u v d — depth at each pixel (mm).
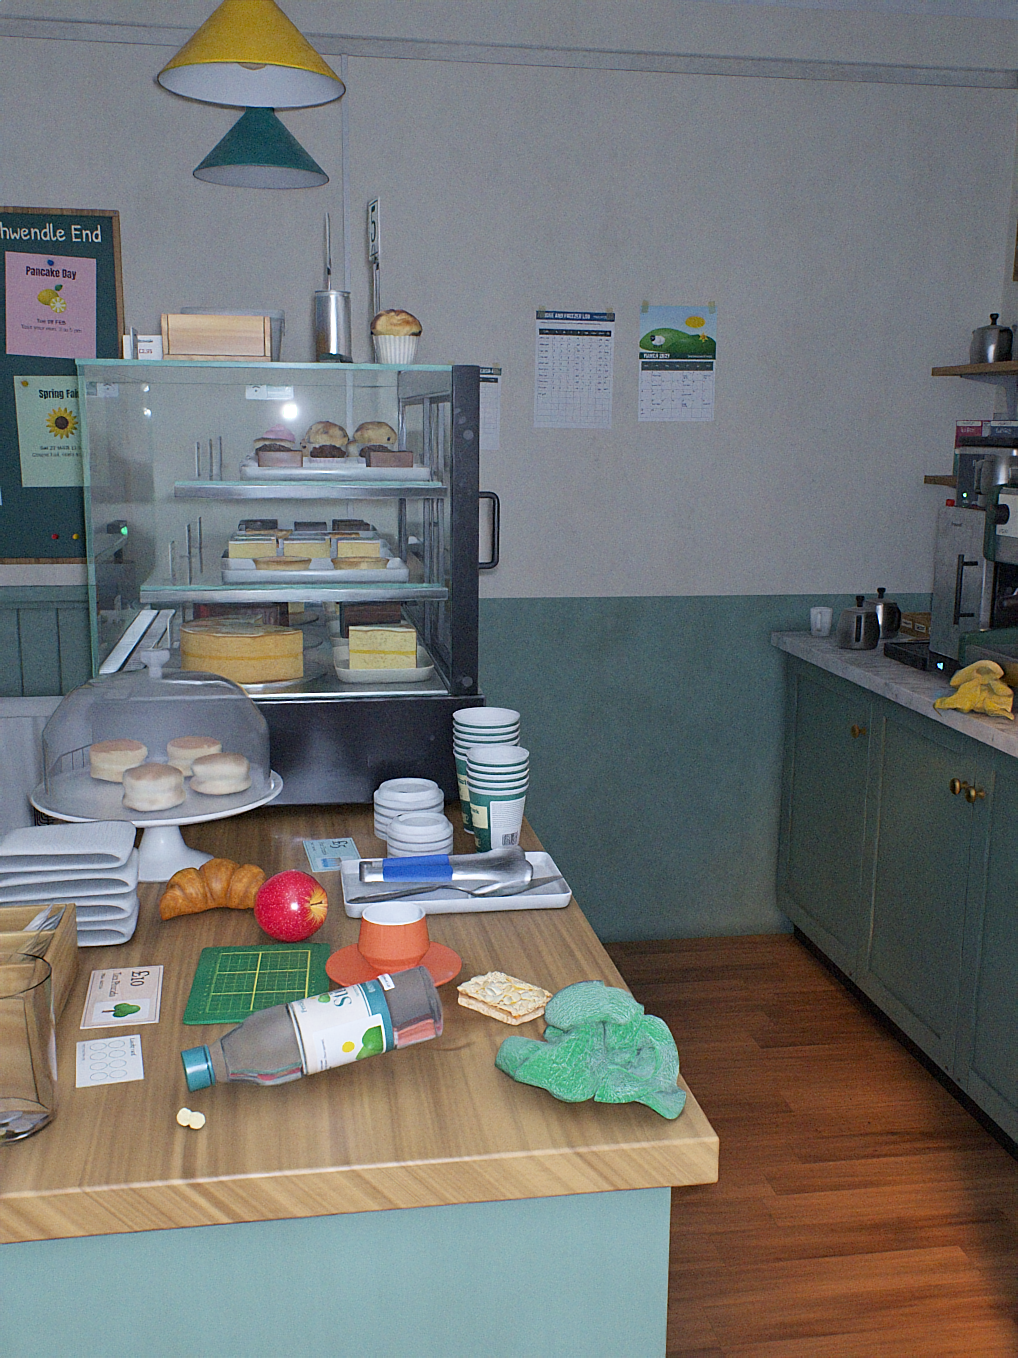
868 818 3249
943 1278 2372
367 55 3319
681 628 3732
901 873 3098
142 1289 1021
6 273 3279
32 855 1412
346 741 1875
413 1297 1059
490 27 3360
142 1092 1116
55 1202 976
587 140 3448
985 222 3654
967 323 3699
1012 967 2629
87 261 3302
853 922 3350
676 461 3641
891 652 3317
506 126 3410
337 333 1977
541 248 3480
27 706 3387
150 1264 1018
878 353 3675
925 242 3638
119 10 3221
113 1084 1129
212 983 1322
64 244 3287
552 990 1321
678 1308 2283
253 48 1928
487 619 3640
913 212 3617
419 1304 1061
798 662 3674
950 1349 2192
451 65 3362
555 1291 1078
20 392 3334
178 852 1658
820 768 3558
